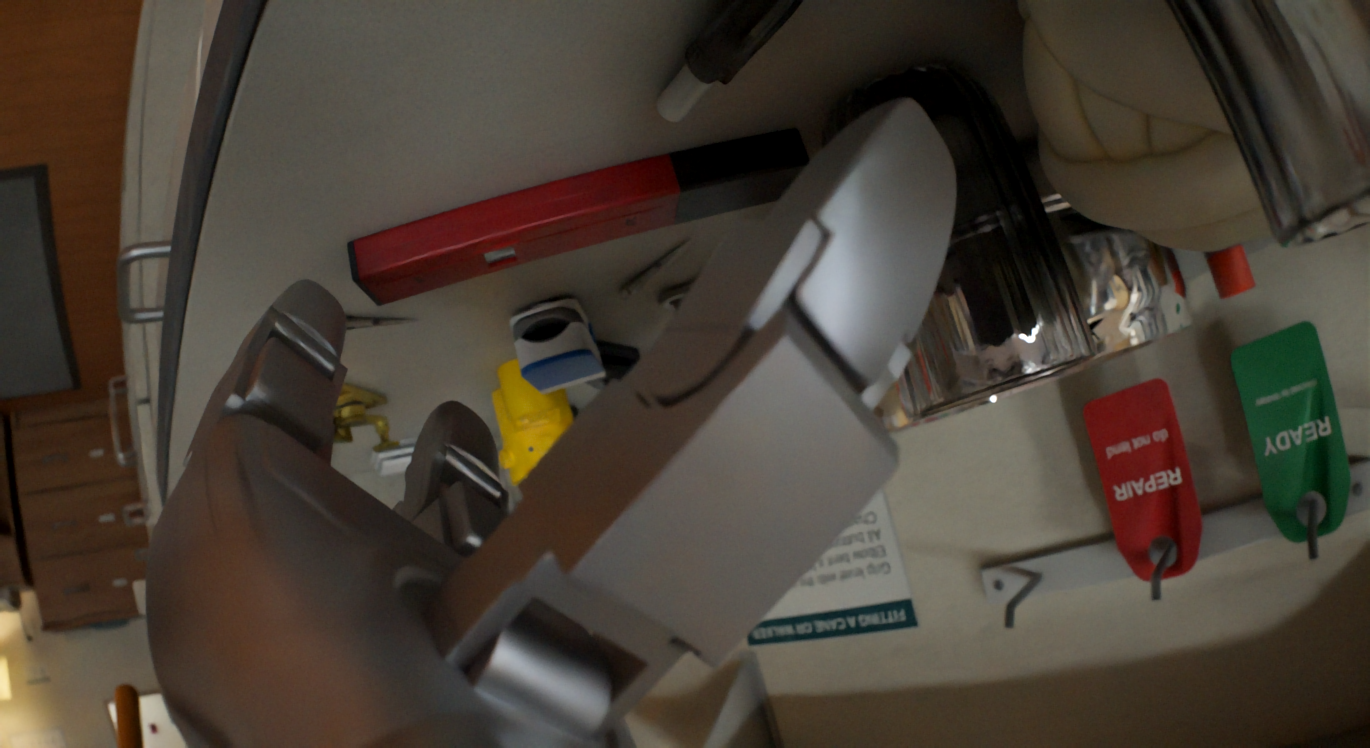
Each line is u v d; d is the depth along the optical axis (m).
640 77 0.194
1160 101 0.134
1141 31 0.129
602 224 0.250
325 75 0.148
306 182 0.188
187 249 0.193
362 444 0.548
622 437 0.089
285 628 0.077
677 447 0.082
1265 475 0.364
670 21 0.172
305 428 0.144
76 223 1.318
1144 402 0.425
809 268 0.092
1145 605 0.464
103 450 2.291
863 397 0.102
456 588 0.093
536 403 0.441
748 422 0.083
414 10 0.139
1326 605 0.354
